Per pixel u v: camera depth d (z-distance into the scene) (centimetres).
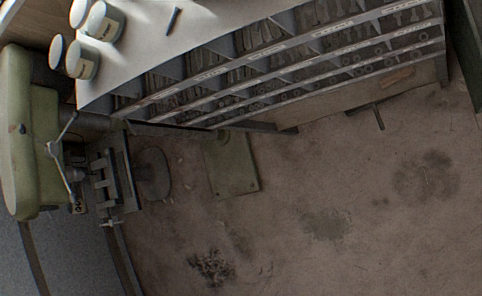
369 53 102.0
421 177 186.4
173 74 64.0
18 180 40.9
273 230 180.4
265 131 154.2
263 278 175.3
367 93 166.5
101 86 54.6
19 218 39.0
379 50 102.2
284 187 184.7
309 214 182.5
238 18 56.7
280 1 57.1
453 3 125.8
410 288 176.2
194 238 177.9
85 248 130.7
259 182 183.1
